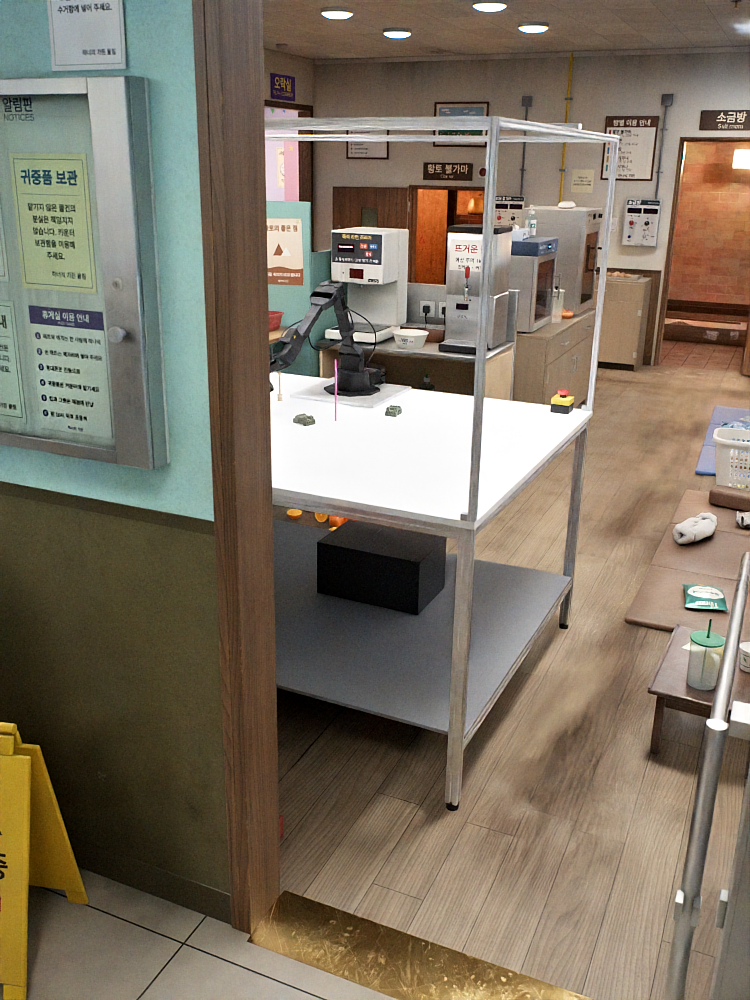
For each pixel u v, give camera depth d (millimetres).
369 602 3387
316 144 9482
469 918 2287
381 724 3075
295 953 2175
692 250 10703
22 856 1988
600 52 8160
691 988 2102
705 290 10768
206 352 1801
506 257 4734
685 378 8252
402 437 3084
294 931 2234
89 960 2150
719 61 7815
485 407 3485
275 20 6759
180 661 2069
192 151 1685
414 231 9417
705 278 10733
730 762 2907
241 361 1803
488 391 4710
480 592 3500
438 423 3258
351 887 2379
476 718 2703
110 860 2371
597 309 3330
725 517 4891
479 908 2319
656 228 8345
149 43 1657
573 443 6249
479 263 4622
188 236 1741
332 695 2806
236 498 1863
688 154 10429
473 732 2696
